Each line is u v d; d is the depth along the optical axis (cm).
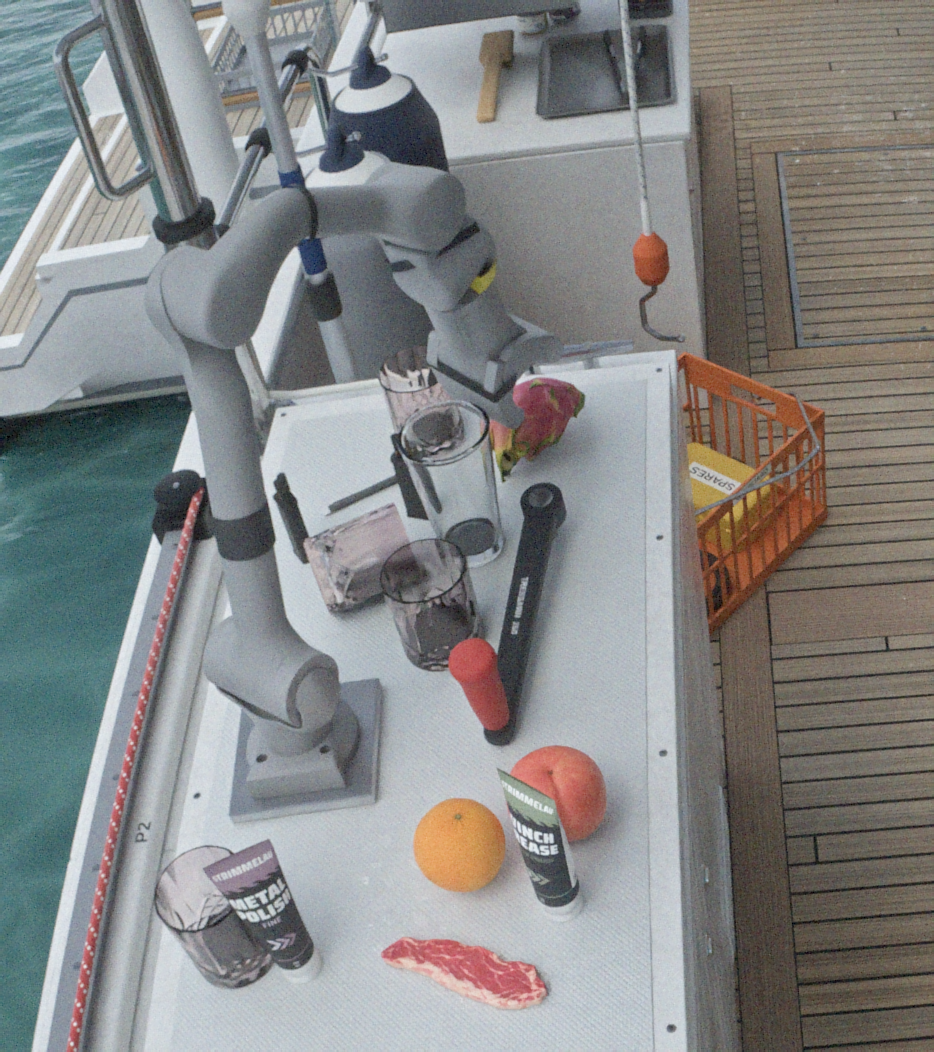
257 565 112.2
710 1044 137.5
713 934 159.5
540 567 138.6
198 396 100.9
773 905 221.1
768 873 224.3
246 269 95.0
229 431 103.2
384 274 193.4
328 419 158.2
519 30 257.9
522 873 124.1
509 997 116.4
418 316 202.8
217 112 202.4
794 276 309.4
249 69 359.7
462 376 132.9
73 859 130.9
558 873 115.6
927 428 280.3
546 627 139.5
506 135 235.0
